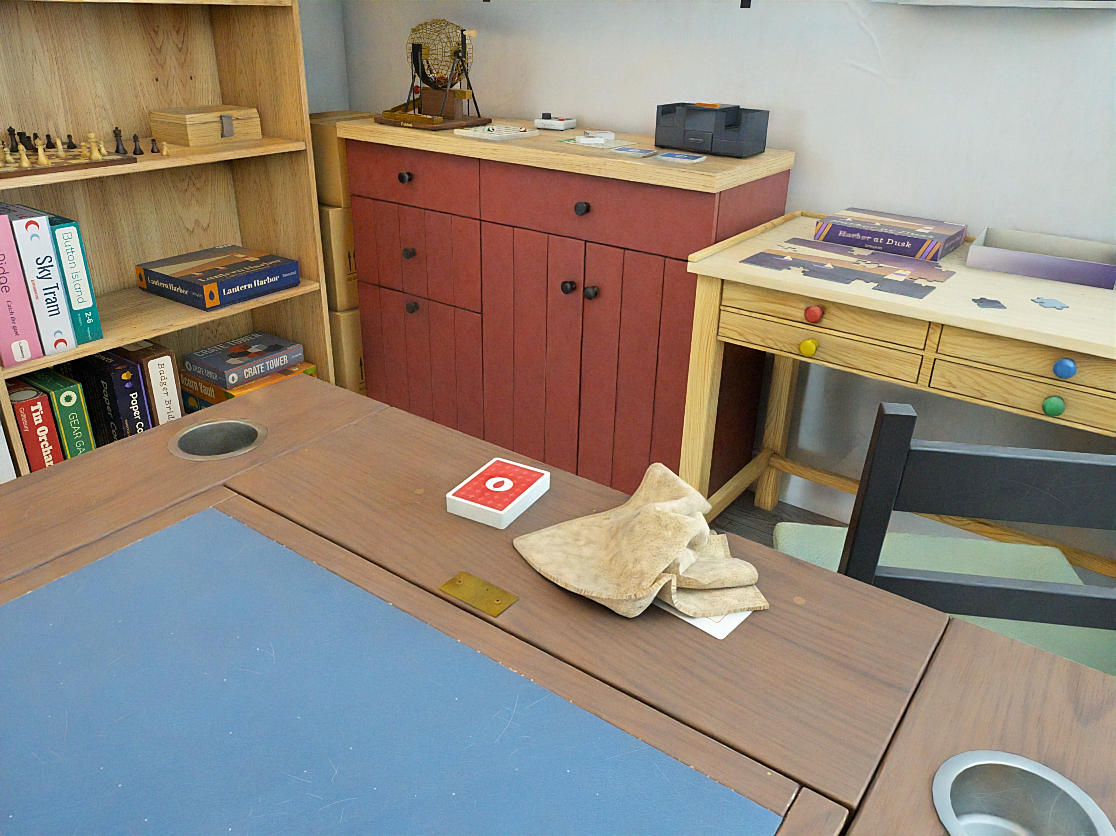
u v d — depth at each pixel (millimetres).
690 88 2076
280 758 533
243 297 2231
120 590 679
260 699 577
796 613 674
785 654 630
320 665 608
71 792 506
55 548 728
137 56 2171
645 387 1963
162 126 2148
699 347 1674
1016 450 767
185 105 2306
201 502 800
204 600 670
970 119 1747
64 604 662
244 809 498
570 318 2024
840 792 520
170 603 666
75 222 1854
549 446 2206
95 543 736
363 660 614
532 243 2016
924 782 528
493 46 2369
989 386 1387
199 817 493
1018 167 1726
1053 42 1623
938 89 1763
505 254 2076
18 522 762
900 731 565
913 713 580
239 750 537
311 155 2263
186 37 2259
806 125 1944
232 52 2291
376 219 2300
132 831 484
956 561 1251
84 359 2078
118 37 2122
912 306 1395
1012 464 764
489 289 2145
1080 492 770
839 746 552
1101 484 763
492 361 2223
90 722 555
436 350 2335
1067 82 1631
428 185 2148
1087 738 563
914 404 2013
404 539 753
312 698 579
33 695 575
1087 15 1580
